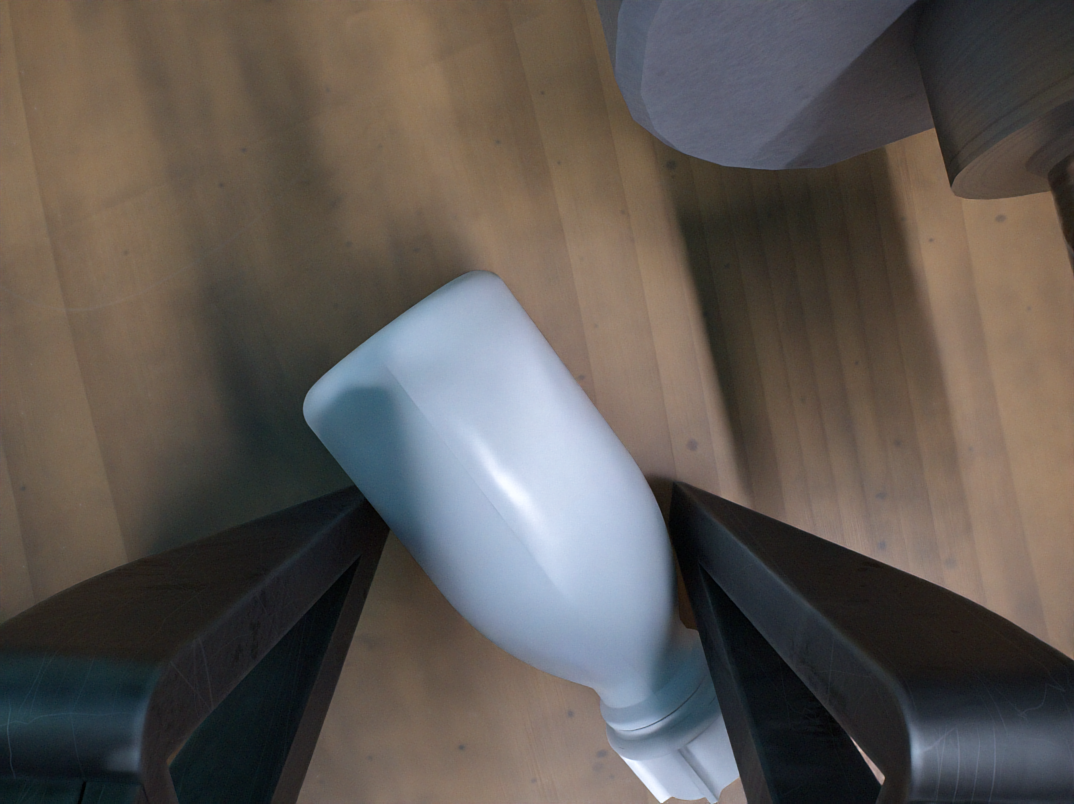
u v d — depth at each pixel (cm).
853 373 15.6
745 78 7.8
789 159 10.9
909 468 15.5
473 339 11.3
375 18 15.7
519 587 11.5
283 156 15.5
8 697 6.9
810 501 15.5
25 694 6.9
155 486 15.2
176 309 15.4
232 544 10.2
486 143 15.6
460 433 11.1
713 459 15.5
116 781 6.9
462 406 11.1
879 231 15.7
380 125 15.6
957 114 7.0
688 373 15.5
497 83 15.7
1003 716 6.9
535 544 11.4
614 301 15.6
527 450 11.3
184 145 15.5
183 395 15.3
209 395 15.3
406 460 11.3
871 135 10.6
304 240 15.5
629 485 12.2
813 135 10.1
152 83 15.6
